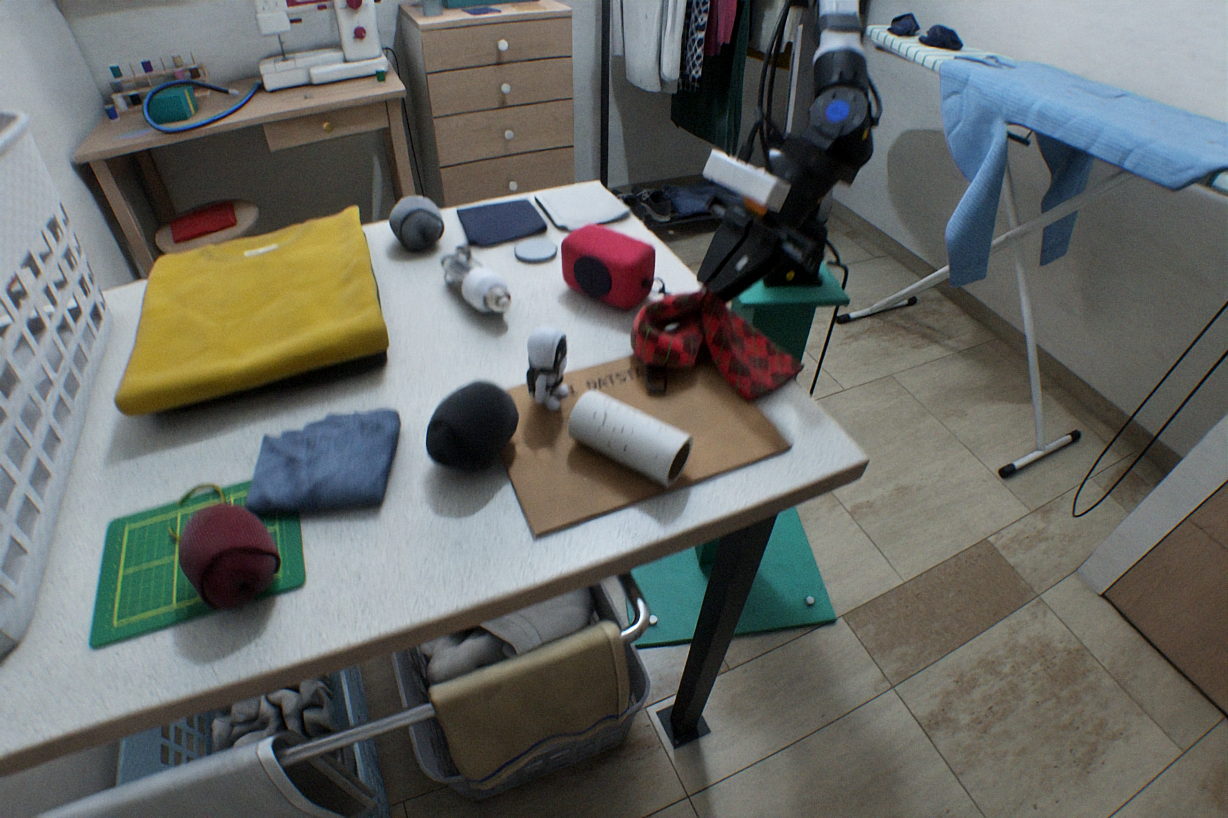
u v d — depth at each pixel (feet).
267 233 7.146
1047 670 3.896
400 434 1.901
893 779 3.441
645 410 1.970
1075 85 4.323
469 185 6.395
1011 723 3.646
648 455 1.673
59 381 1.786
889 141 7.393
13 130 1.697
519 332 2.278
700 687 3.148
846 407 5.840
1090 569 4.345
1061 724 3.618
